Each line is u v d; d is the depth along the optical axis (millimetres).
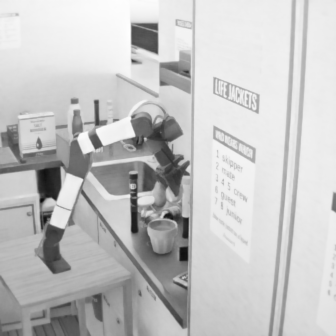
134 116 1885
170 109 2922
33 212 2941
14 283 1874
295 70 995
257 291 1224
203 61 1326
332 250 959
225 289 1371
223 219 1334
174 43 2768
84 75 3597
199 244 1481
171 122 1858
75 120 3008
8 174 2859
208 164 1373
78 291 1854
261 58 1093
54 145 3065
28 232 2967
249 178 1198
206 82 1326
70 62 3536
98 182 2681
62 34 3460
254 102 1139
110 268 1983
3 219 2891
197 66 1358
